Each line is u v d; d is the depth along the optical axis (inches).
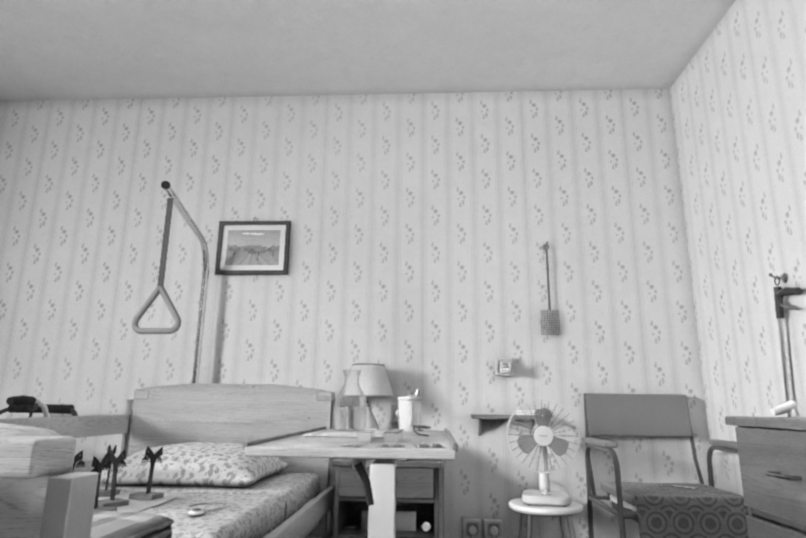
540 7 95.80
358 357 109.95
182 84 120.45
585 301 110.01
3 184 123.31
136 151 123.36
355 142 120.87
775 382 82.90
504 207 115.50
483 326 109.99
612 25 100.09
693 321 107.92
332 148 120.85
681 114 114.11
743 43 91.28
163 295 85.62
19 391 112.19
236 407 104.30
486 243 113.92
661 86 118.91
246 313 113.32
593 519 100.72
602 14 97.32
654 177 115.19
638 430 101.30
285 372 110.06
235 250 116.07
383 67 113.45
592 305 109.74
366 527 92.29
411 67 113.33
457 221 115.37
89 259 118.00
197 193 120.16
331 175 119.38
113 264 117.43
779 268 81.90
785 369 78.53
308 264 115.01
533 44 105.63
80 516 27.61
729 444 88.63
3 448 26.57
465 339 109.59
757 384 87.51
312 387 109.08
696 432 103.18
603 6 95.37
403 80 117.91
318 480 98.01
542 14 97.51
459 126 120.37
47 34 104.53
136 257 117.50
